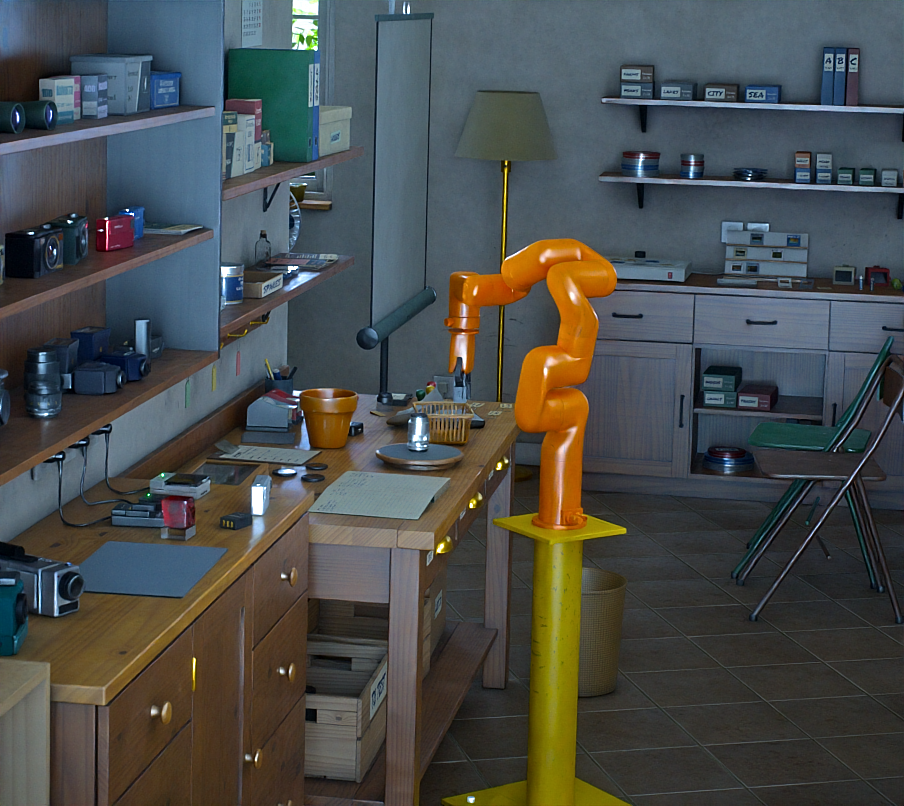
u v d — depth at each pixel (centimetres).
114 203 455.1
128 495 450.4
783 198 864.7
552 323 886.5
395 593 465.5
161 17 448.7
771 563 748.6
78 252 391.2
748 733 575.2
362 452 536.2
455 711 537.2
